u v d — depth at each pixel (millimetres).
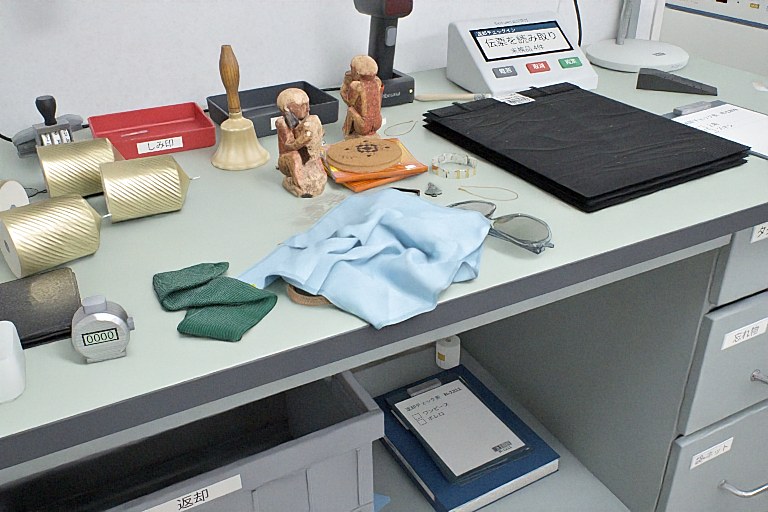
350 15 1312
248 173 983
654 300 1099
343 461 1023
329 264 700
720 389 1101
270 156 1031
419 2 1365
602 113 1099
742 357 1090
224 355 633
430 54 1424
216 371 615
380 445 1417
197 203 902
